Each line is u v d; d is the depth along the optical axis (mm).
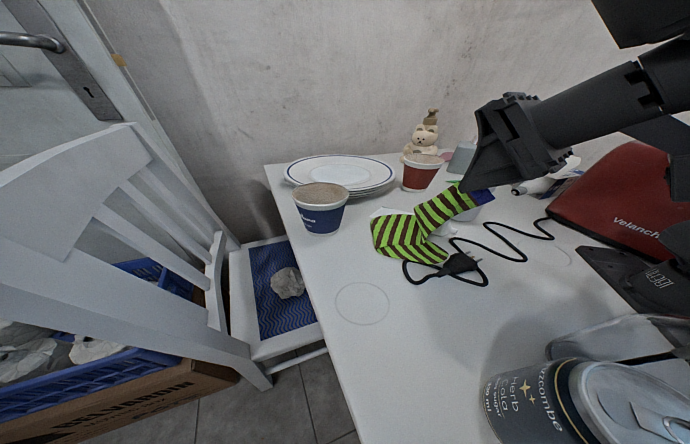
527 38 560
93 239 600
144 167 396
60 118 397
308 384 696
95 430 548
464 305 254
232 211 817
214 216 566
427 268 302
